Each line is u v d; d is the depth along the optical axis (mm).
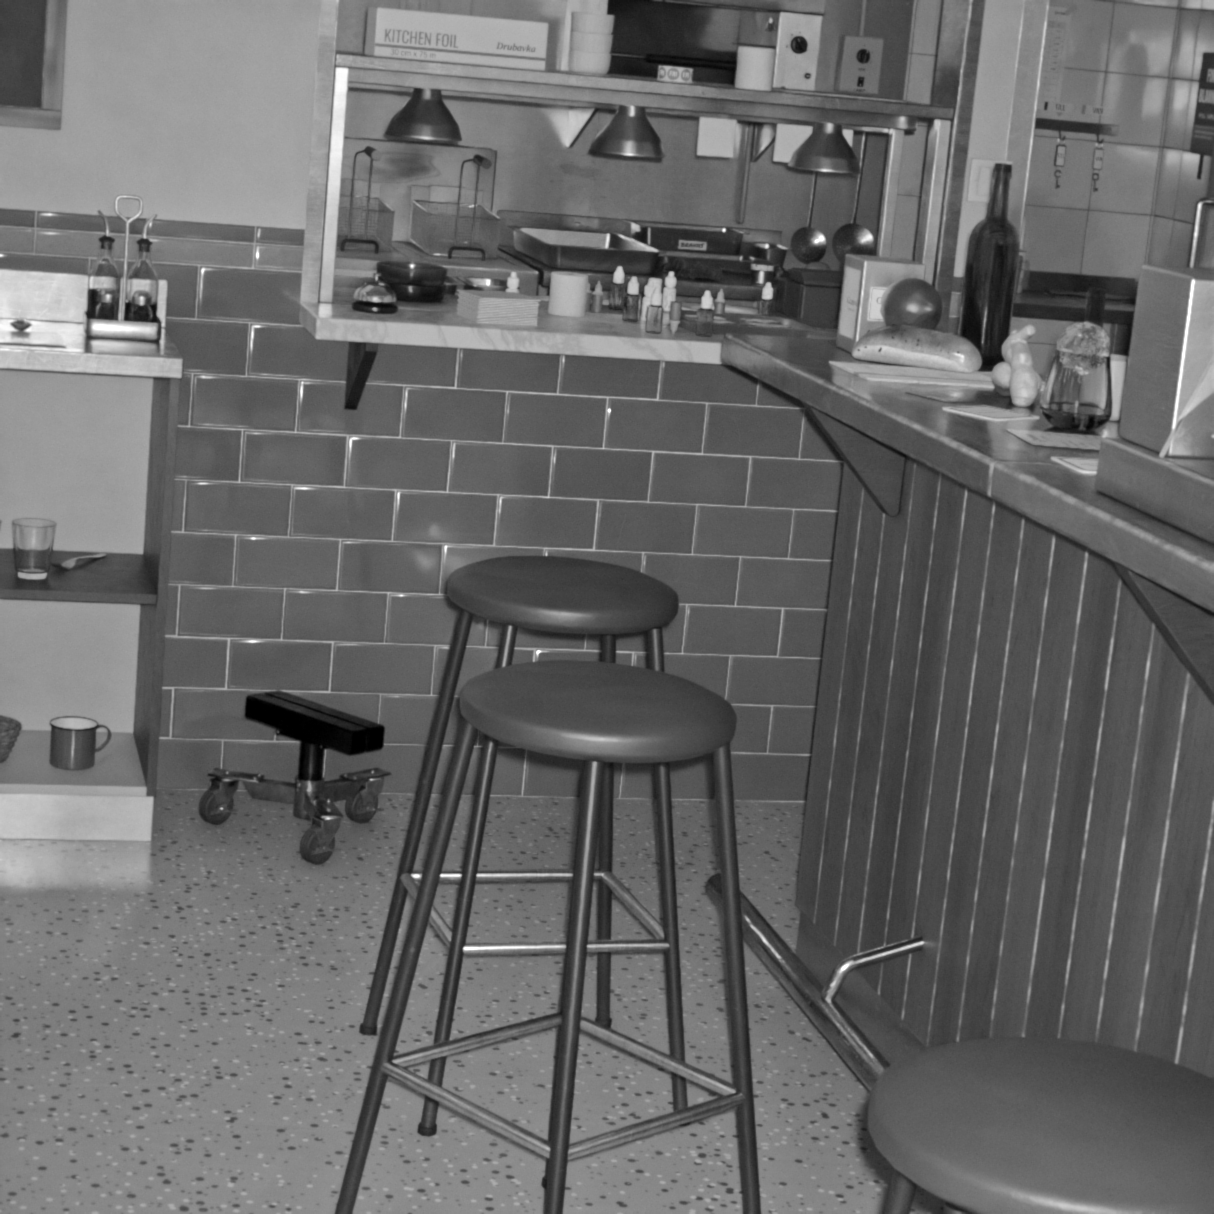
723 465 5395
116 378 5057
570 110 7606
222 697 5261
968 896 3697
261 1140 3704
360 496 5236
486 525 5308
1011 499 3060
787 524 5454
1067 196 8031
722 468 5396
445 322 5004
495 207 7637
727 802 3244
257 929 4537
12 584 4782
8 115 4900
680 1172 3728
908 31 7803
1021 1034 3504
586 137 7653
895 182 5629
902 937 3936
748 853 5216
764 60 5276
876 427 3502
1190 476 2741
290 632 5263
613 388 5306
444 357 5214
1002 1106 2047
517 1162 3711
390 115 7510
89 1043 3984
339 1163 3654
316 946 4483
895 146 5612
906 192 7911
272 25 4996
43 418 5041
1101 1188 1933
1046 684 3470
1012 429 3387
